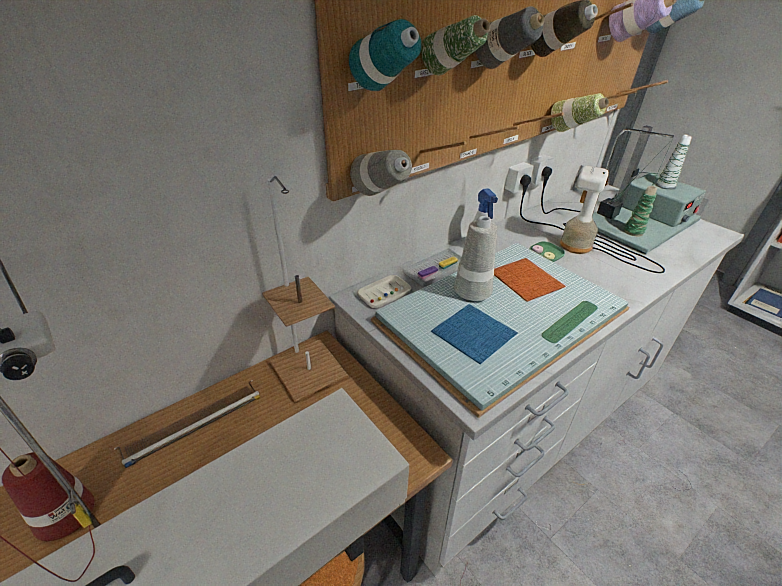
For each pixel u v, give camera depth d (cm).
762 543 166.9
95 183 83.6
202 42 83.0
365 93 105.4
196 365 118.2
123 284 95.9
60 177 80.0
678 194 163.8
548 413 134.5
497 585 153.5
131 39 76.6
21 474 83.2
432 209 145.4
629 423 205.1
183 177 92.5
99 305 95.1
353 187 116.9
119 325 99.9
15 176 76.3
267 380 124.6
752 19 243.4
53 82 73.4
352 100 104.2
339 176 112.5
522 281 136.0
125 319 100.1
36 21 69.0
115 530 77.5
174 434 110.3
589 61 152.7
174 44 80.5
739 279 284.3
